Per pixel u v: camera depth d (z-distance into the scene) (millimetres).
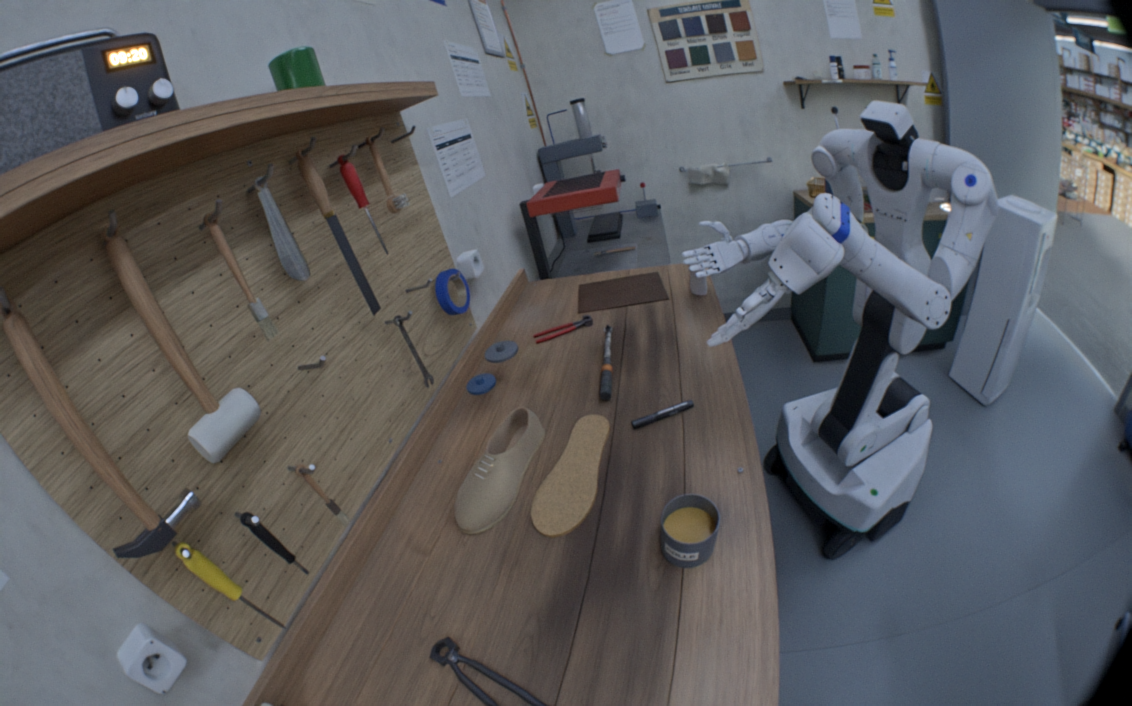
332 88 498
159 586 304
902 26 948
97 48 203
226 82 444
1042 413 674
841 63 1221
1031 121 608
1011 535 505
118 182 284
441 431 904
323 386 607
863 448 862
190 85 390
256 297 501
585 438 744
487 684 401
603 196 1302
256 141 490
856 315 835
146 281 350
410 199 864
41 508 208
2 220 144
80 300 274
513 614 487
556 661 409
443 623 498
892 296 492
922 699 367
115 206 307
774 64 1432
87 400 275
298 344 567
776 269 553
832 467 992
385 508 699
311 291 597
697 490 569
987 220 338
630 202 2151
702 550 438
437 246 960
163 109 295
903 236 595
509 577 544
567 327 1147
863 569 852
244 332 480
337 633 508
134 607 274
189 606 330
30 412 211
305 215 588
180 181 386
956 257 404
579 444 736
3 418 180
